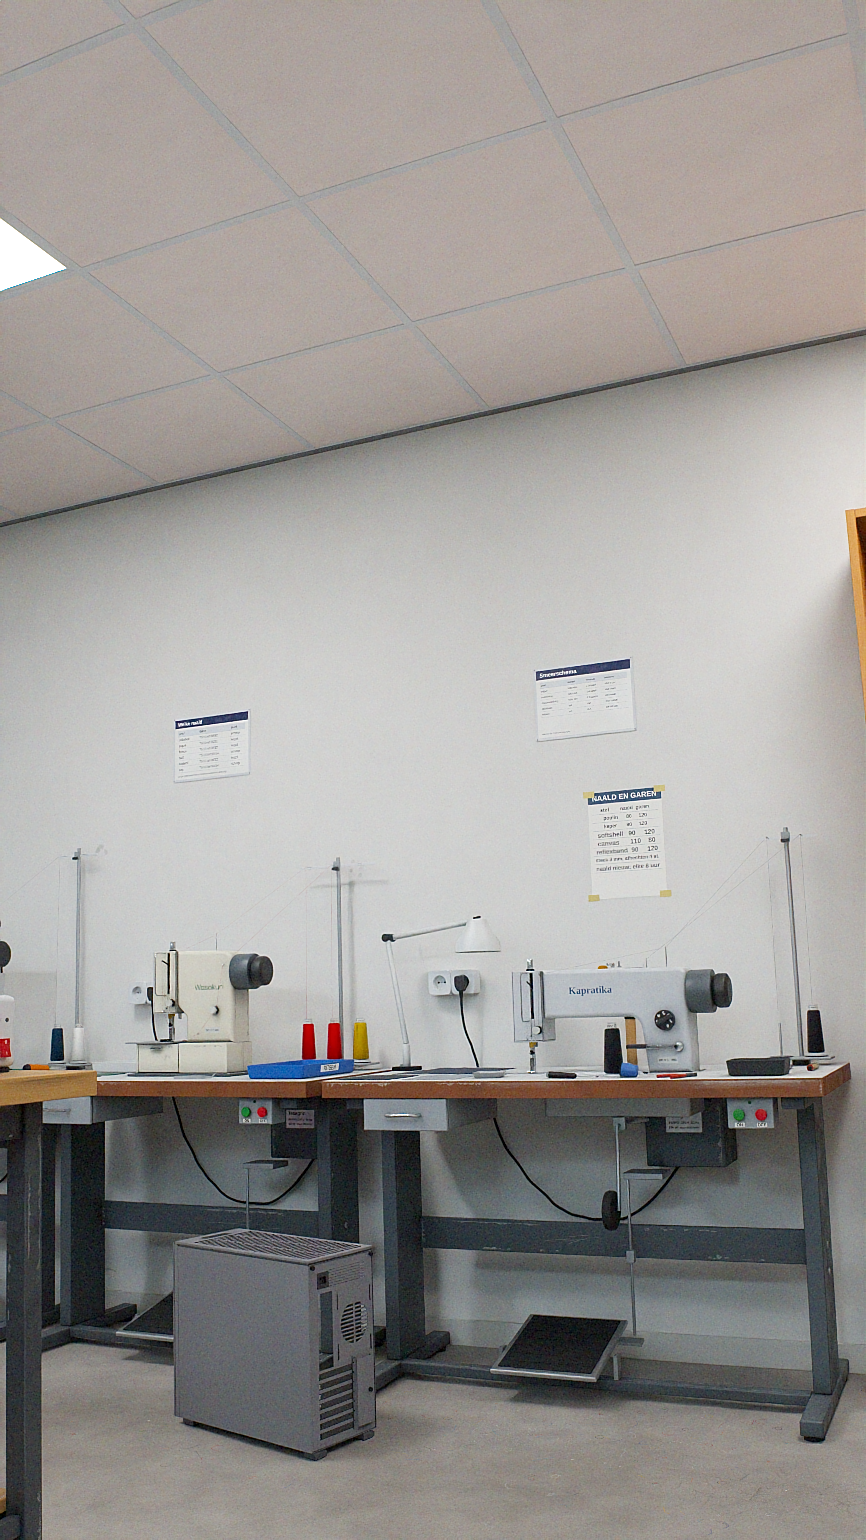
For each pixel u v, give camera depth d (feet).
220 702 13.541
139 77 7.830
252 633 13.505
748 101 8.215
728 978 9.932
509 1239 10.702
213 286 10.246
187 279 10.129
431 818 12.346
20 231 9.382
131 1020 13.415
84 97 7.985
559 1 7.320
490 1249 10.756
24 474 13.733
